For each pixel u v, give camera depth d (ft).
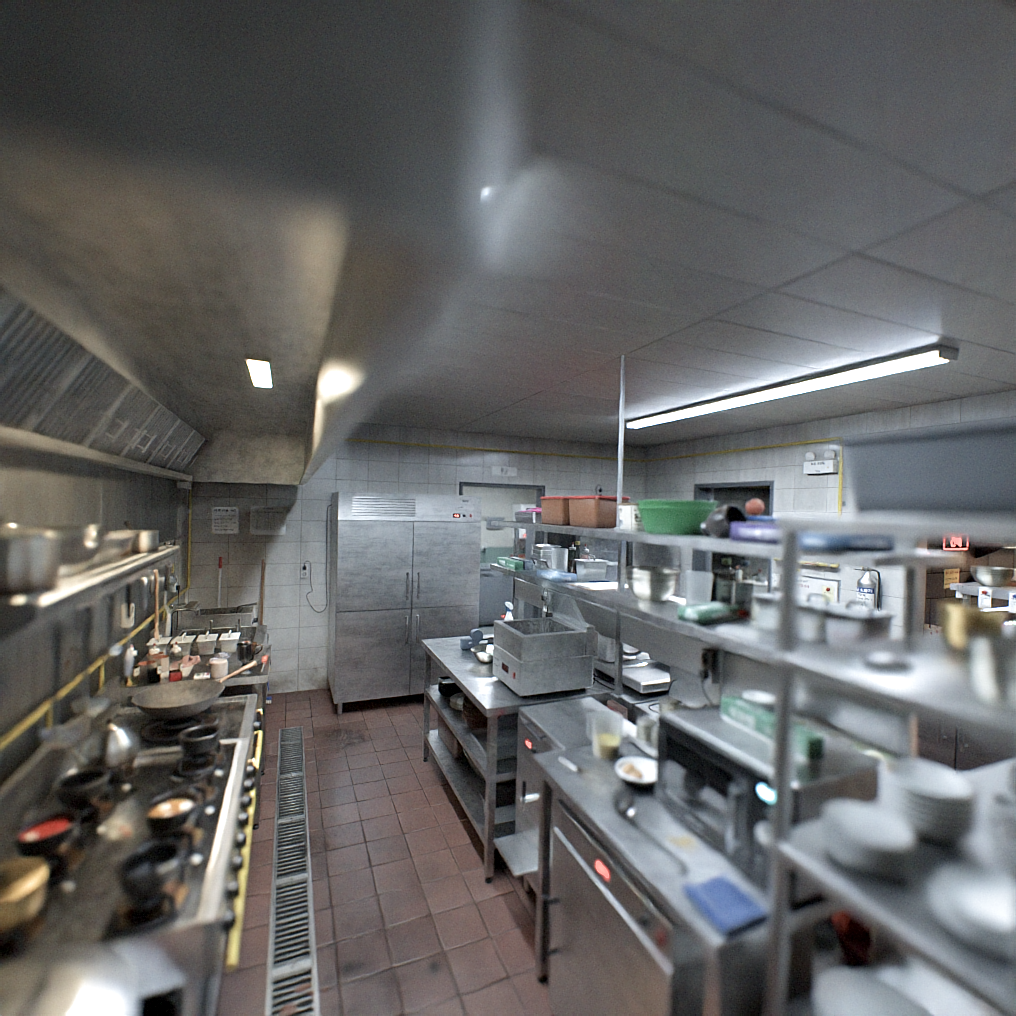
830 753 4.710
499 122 1.030
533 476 19.228
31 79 0.747
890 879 3.276
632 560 18.277
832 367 9.180
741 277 5.779
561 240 5.079
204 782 6.374
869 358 8.607
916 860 3.464
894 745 4.722
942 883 2.999
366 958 6.727
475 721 9.704
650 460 20.603
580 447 19.993
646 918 4.492
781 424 15.094
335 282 4.542
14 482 5.570
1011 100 3.249
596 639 10.368
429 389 11.734
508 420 15.624
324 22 0.900
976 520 2.610
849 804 3.701
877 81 3.133
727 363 9.096
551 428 16.956
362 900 7.710
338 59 0.910
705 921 3.941
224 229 3.702
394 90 0.949
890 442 3.293
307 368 7.478
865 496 3.470
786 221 4.653
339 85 0.911
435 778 11.210
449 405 13.547
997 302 6.263
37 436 5.326
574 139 3.689
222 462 14.054
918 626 4.604
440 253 1.025
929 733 9.650
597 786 5.826
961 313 6.624
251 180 0.860
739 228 4.787
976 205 4.338
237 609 13.325
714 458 17.744
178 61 0.817
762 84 3.176
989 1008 2.524
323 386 6.318
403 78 0.954
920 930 2.877
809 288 6.006
